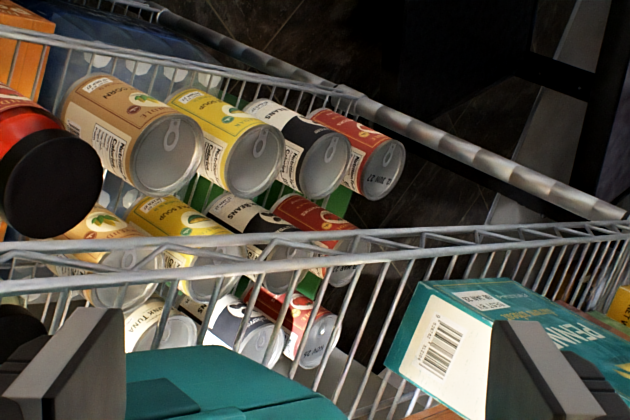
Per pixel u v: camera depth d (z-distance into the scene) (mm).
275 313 1031
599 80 1463
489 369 140
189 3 1549
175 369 305
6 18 846
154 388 270
